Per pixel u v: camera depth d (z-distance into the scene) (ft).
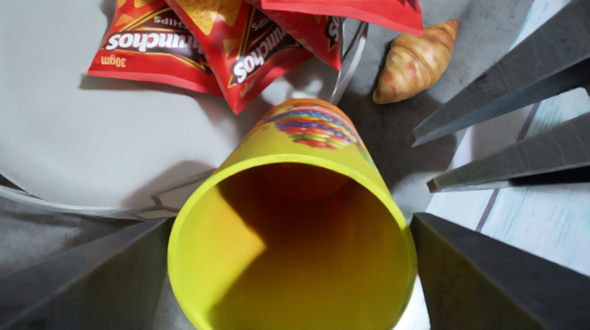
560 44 0.510
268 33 1.363
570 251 1.521
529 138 0.530
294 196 0.888
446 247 0.364
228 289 0.582
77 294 0.299
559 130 0.512
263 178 0.879
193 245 0.536
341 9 1.065
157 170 1.462
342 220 0.767
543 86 0.562
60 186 1.394
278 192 0.887
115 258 0.358
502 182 0.622
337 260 0.676
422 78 1.565
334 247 0.712
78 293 0.301
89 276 0.316
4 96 1.485
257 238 0.718
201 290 0.534
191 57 1.416
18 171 1.361
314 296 0.621
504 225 1.528
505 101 0.568
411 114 1.612
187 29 1.415
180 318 1.351
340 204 0.821
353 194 0.801
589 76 0.614
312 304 0.607
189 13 1.276
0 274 1.346
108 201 1.399
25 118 1.476
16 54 1.538
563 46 0.508
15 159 1.393
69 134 1.473
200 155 1.489
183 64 1.422
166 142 1.492
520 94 0.559
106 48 1.346
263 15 1.357
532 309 0.230
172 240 0.470
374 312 0.528
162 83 1.552
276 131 0.552
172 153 1.483
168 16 1.396
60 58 1.547
